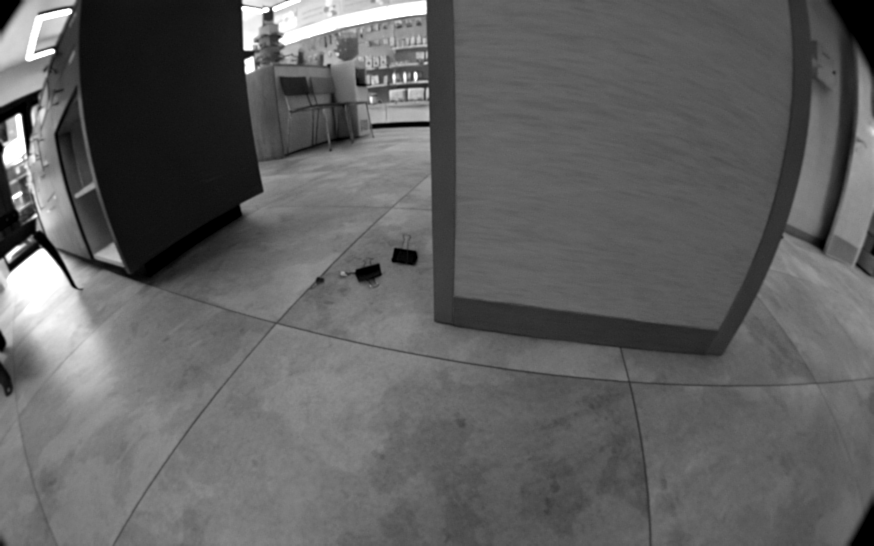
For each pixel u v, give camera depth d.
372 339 0.469
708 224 0.278
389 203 1.021
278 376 0.402
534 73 0.261
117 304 0.558
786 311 0.427
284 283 0.614
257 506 0.237
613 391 0.356
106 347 0.415
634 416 0.316
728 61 0.153
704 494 0.193
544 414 0.342
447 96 0.301
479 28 0.245
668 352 0.399
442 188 0.369
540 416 0.340
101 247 0.733
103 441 0.240
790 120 0.138
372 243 0.757
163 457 0.257
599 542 0.194
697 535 0.156
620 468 0.260
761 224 0.237
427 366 0.421
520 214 0.362
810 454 0.136
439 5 0.236
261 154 2.525
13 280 0.916
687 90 0.203
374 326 0.495
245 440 0.307
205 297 0.577
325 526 0.230
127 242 0.530
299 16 3.678
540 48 0.242
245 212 1.087
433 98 0.306
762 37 0.101
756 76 0.140
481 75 0.279
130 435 0.268
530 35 0.236
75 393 0.292
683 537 0.162
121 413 0.294
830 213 0.736
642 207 0.304
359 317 0.515
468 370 0.412
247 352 0.440
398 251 0.669
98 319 0.497
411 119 4.158
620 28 0.195
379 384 0.395
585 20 0.205
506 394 0.373
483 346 0.450
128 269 0.546
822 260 0.725
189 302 0.562
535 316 0.436
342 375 0.408
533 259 0.391
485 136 0.319
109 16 0.211
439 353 0.442
